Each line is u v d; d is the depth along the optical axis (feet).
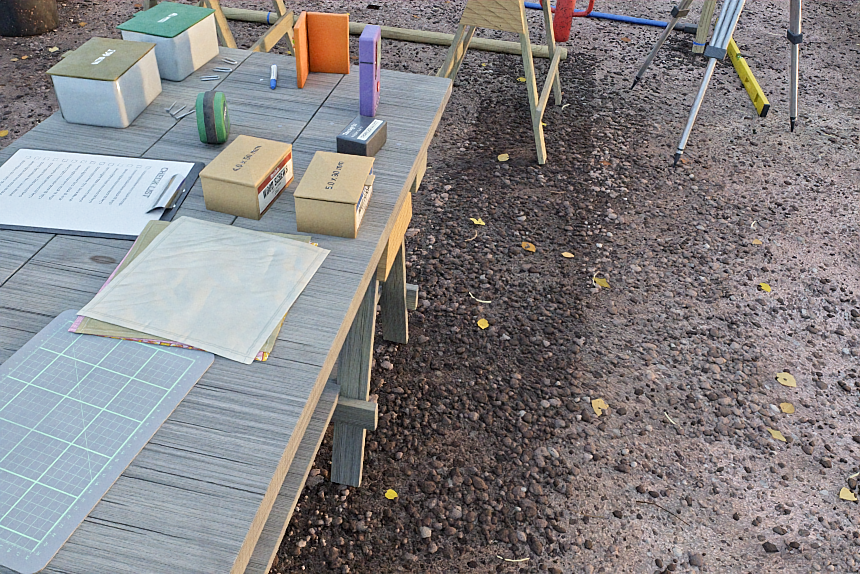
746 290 7.285
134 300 2.958
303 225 3.398
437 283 7.089
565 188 8.647
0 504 2.204
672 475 5.444
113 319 2.853
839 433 5.869
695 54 12.228
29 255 3.170
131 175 3.706
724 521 5.155
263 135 4.153
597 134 9.824
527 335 6.552
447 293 6.978
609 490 5.304
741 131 10.151
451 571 4.738
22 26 11.169
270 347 2.797
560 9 12.176
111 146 3.954
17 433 2.414
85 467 2.326
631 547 4.948
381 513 5.047
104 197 3.534
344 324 2.982
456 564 4.779
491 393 5.972
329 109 4.464
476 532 4.973
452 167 8.886
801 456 5.658
